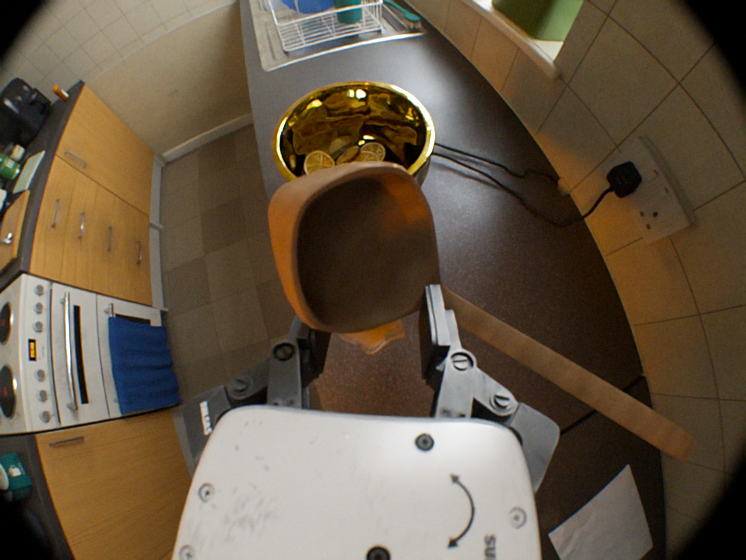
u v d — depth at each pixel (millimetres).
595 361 381
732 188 155
